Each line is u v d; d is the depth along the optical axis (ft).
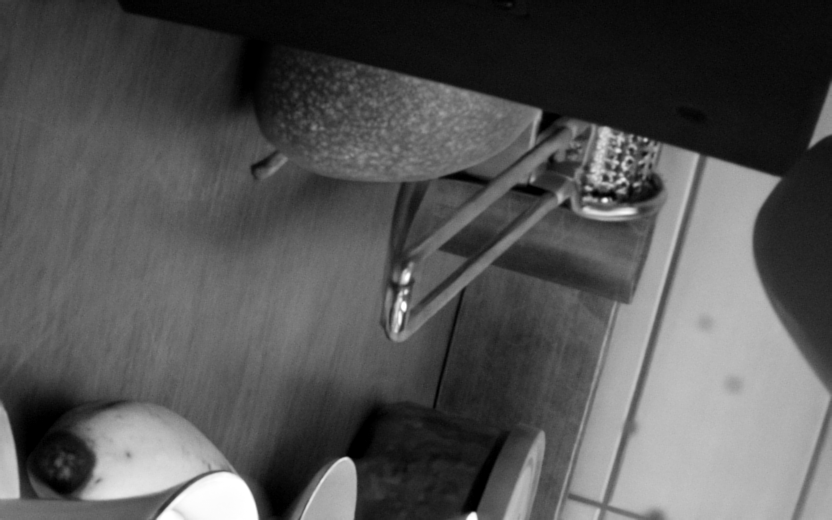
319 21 0.840
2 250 0.884
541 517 2.631
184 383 1.298
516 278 2.520
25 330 0.953
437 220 2.119
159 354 1.214
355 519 1.988
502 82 0.845
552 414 2.573
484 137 1.165
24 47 0.823
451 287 1.576
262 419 1.580
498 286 2.532
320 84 1.130
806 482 2.561
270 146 1.320
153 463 1.006
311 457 1.852
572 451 2.583
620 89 0.801
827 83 0.706
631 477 2.640
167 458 1.021
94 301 1.049
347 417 1.982
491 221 2.092
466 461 2.032
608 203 1.926
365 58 0.873
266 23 0.865
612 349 2.583
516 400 2.582
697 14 0.686
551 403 2.568
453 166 1.192
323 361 1.761
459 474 2.014
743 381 2.539
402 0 0.779
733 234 2.471
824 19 0.645
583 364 2.534
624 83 0.791
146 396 1.215
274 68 1.155
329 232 1.608
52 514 0.662
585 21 0.734
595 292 2.137
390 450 2.033
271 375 1.562
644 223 2.041
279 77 1.151
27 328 0.955
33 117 0.865
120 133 0.997
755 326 2.507
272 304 1.485
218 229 1.257
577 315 2.512
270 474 1.683
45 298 0.967
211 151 1.180
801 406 2.525
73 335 1.032
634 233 2.045
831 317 0.404
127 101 0.990
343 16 0.823
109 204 1.019
